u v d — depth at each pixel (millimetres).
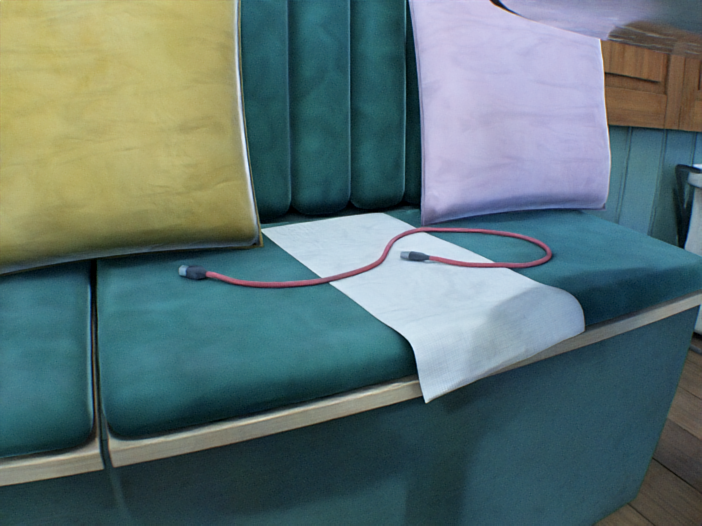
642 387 698
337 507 502
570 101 776
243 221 619
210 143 572
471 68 711
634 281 588
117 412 356
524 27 738
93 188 516
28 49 469
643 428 747
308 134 775
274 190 771
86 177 510
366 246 664
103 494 387
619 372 651
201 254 626
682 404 1106
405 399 463
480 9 715
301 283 542
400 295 527
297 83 756
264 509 463
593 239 732
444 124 723
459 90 711
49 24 477
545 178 780
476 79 714
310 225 740
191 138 559
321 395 429
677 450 954
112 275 556
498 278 574
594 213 1279
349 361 428
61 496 371
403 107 832
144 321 459
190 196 570
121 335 433
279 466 453
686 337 717
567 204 845
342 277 560
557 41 758
